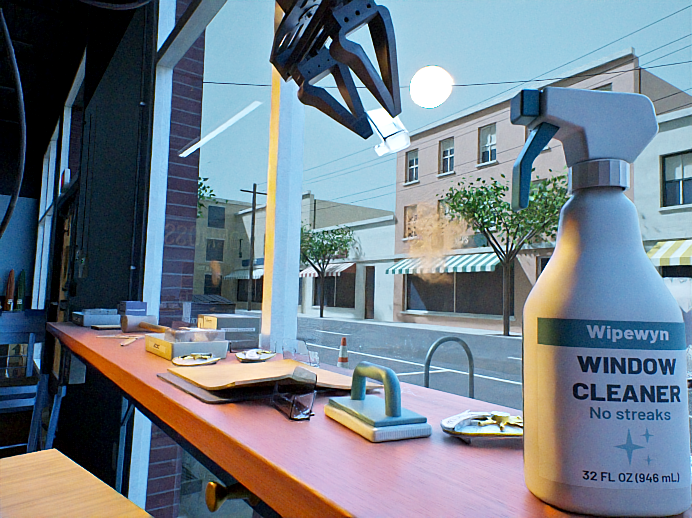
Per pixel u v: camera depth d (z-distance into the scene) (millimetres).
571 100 338
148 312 2284
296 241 1265
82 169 4237
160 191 2342
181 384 671
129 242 2542
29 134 8705
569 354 312
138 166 2411
